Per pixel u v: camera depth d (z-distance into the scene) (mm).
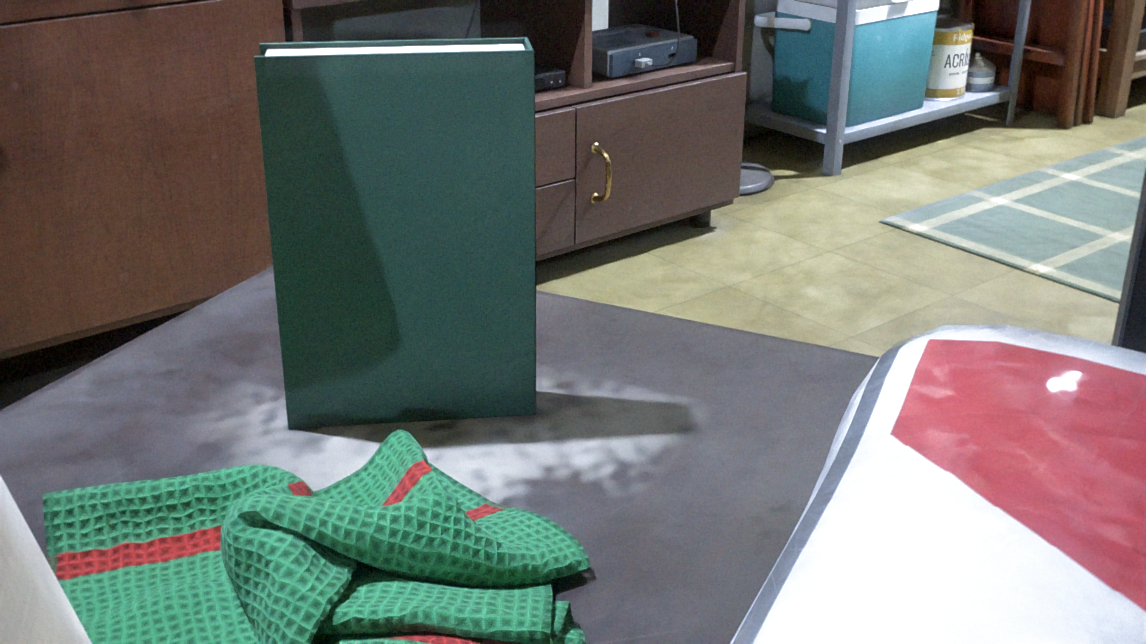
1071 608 383
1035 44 3624
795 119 3235
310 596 518
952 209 2908
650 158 2552
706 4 2671
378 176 672
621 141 2486
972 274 2559
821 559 416
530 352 725
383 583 550
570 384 779
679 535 631
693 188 2661
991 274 2560
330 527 544
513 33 2557
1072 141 3437
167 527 616
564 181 2427
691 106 2580
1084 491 450
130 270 1920
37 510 646
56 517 605
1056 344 548
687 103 2570
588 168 2453
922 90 3320
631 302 2417
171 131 1891
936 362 536
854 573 402
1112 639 370
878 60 3157
